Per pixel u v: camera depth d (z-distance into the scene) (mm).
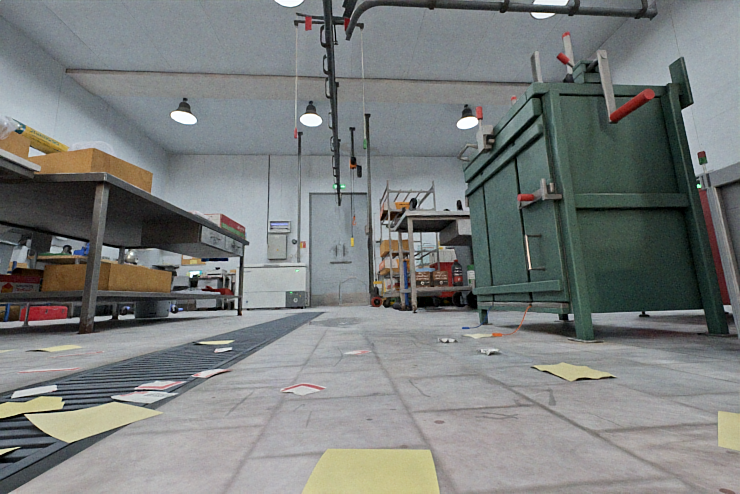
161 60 5117
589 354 647
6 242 3667
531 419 317
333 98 3638
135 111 6424
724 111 3469
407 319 1935
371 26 4599
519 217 1071
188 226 2674
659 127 971
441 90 5936
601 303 859
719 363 535
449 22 4573
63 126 5168
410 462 227
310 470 234
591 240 889
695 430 282
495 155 1221
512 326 1288
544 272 942
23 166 1549
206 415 358
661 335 896
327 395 419
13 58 4406
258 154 8426
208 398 423
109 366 683
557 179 899
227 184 8250
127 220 2594
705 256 876
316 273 8101
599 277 872
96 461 259
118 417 358
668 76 4052
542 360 601
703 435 272
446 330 1209
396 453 248
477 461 239
